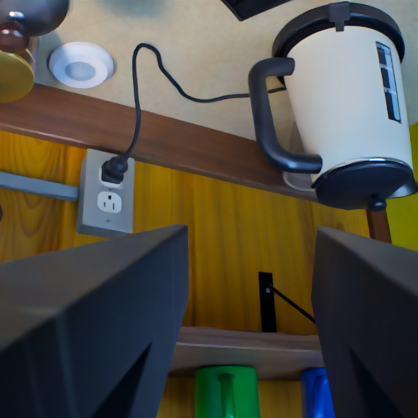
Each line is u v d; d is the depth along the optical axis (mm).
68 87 782
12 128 722
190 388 723
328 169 604
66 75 730
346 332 54
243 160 903
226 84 794
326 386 664
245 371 620
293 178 883
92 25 668
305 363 645
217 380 611
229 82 789
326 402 655
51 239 711
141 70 757
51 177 747
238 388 607
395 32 662
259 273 850
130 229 728
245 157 908
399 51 699
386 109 604
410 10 652
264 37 703
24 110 738
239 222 876
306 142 647
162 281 58
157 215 805
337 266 58
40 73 748
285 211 934
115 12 650
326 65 630
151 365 55
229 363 615
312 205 973
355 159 585
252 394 614
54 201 735
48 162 752
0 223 681
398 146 594
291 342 566
